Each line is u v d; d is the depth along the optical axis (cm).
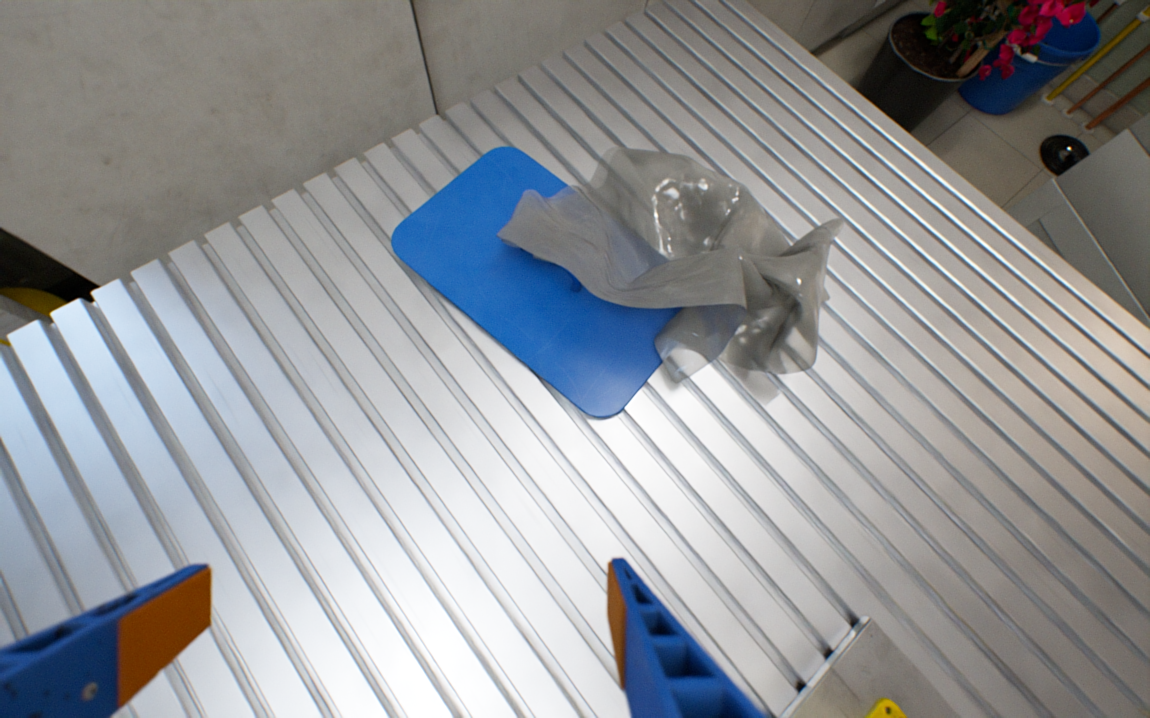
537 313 48.9
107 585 38.5
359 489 42.5
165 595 11.0
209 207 64.3
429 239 50.7
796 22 140.3
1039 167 166.2
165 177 57.9
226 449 42.9
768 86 64.2
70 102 47.2
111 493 40.7
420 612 39.7
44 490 40.4
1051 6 110.4
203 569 12.4
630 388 47.0
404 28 62.8
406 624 40.3
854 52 178.5
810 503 45.5
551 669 40.1
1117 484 48.8
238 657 38.5
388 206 52.8
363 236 51.2
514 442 45.1
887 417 49.2
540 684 38.6
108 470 41.3
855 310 53.3
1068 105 178.5
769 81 64.5
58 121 47.7
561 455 46.3
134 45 47.0
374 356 46.9
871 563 44.1
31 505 41.0
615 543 42.8
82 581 38.4
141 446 42.2
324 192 52.7
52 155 49.4
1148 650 43.5
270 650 37.9
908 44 144.1
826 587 43.6
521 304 49.1
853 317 53.0
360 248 50.7
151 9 45.8
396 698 37.5
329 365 46.1
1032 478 48.3
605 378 47.1
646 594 11.1
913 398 50.2
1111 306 56.5
